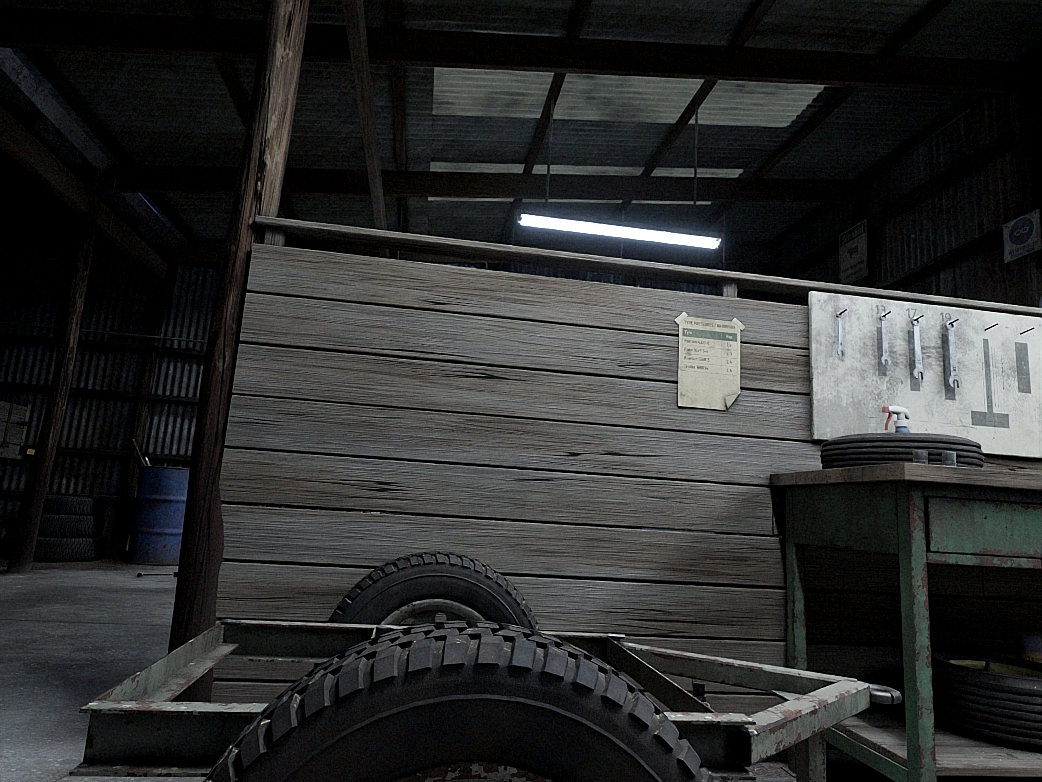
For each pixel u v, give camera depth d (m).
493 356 2.040
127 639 3.036
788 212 7.371
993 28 4.474
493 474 1.979
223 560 1.830
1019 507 1.587
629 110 5.217
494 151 5.726
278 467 1.890
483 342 2.042
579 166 6.076
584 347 2.089
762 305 2.207
